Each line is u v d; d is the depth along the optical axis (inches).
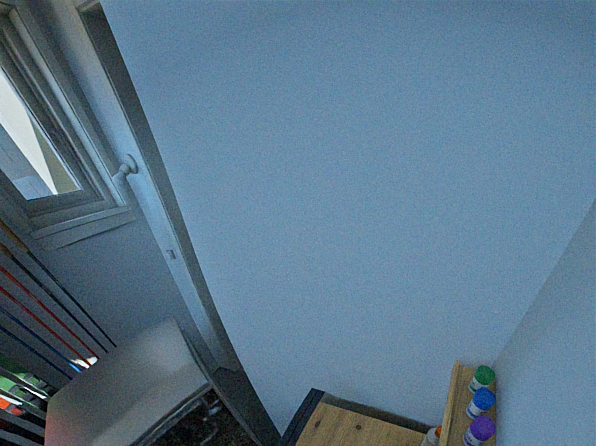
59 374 14.06
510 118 4.49
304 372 26.78
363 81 3.65
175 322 23.65
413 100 4.43
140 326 28.71
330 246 12.93
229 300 17.65
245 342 23.30
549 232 9.31
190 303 39.50
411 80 3.61
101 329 19.11
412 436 27.66
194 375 21.75
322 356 23.76
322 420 25.86
